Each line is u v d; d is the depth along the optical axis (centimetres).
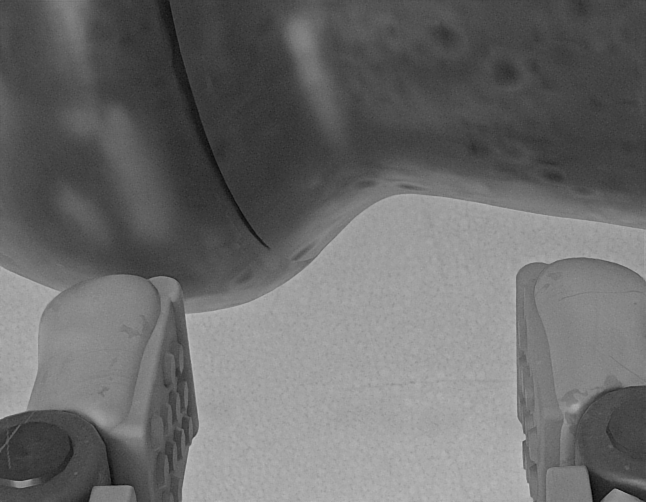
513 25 22.1
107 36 22.1
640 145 22.9
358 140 24.4
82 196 23.3
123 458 16.2
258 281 26.1
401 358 36.7
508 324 36.1
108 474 15.8
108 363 16.6
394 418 37.3
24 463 15.5
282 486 38.2
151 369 16.7
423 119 23.7
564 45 22.1
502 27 22.2
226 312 36.6
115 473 16.3
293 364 36.9
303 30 23.1
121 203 23.4
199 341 36.9
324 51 23.3
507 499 37.8
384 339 36.5
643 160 23.1
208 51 22.8
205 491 38.4
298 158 24.4
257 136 23.7
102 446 15.8
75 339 16.9
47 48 22.1
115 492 15.4
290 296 36.3
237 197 24.2
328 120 24.0
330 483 38.1
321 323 36.5
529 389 16.8
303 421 37.5
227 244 24.7
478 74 22.7
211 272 25.0
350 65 23.4
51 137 22.7
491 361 36.5
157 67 22.5
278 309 36.5
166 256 24.4
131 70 22.4
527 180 24.2
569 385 16.3
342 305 36.3
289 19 23.0
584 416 16.0
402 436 37.4
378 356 36.7
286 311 36.5
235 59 23.0
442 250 35.6
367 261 35.8
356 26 22.9
